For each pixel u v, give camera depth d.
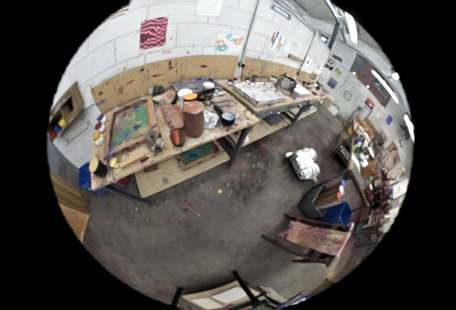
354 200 1.318
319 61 1.717
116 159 0.431
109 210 0.711
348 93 2.598
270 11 0.492
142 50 0.456
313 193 1.216
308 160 1.427
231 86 1.069
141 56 0.495
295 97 1.256
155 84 0.782
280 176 1.499
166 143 0.560
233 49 0.881
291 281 0.430
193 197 1.159
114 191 0.460
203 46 0.725
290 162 1.675
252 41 0.864
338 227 0.506
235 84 0.990
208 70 0.976
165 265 0.537
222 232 0.967
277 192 1.348
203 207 1.112
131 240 0.602
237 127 0.716
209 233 0.938
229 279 0.549
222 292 0.309
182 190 1.181
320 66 1.808
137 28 0.254
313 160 1.522
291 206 1.241
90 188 0.555
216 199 1.194
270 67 1.337
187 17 0.392
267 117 1.907
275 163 1.619
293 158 1.588
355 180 0.775
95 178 0.317
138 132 0.560
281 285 0.405
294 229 0.824
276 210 1.195
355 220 0.992
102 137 0.450
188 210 1.057
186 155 1.230
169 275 0.438
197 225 0.972
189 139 0.602
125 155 0.461
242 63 1.050
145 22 0.247
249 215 1.129
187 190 1.194
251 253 0.825
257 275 0.598
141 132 0.564
